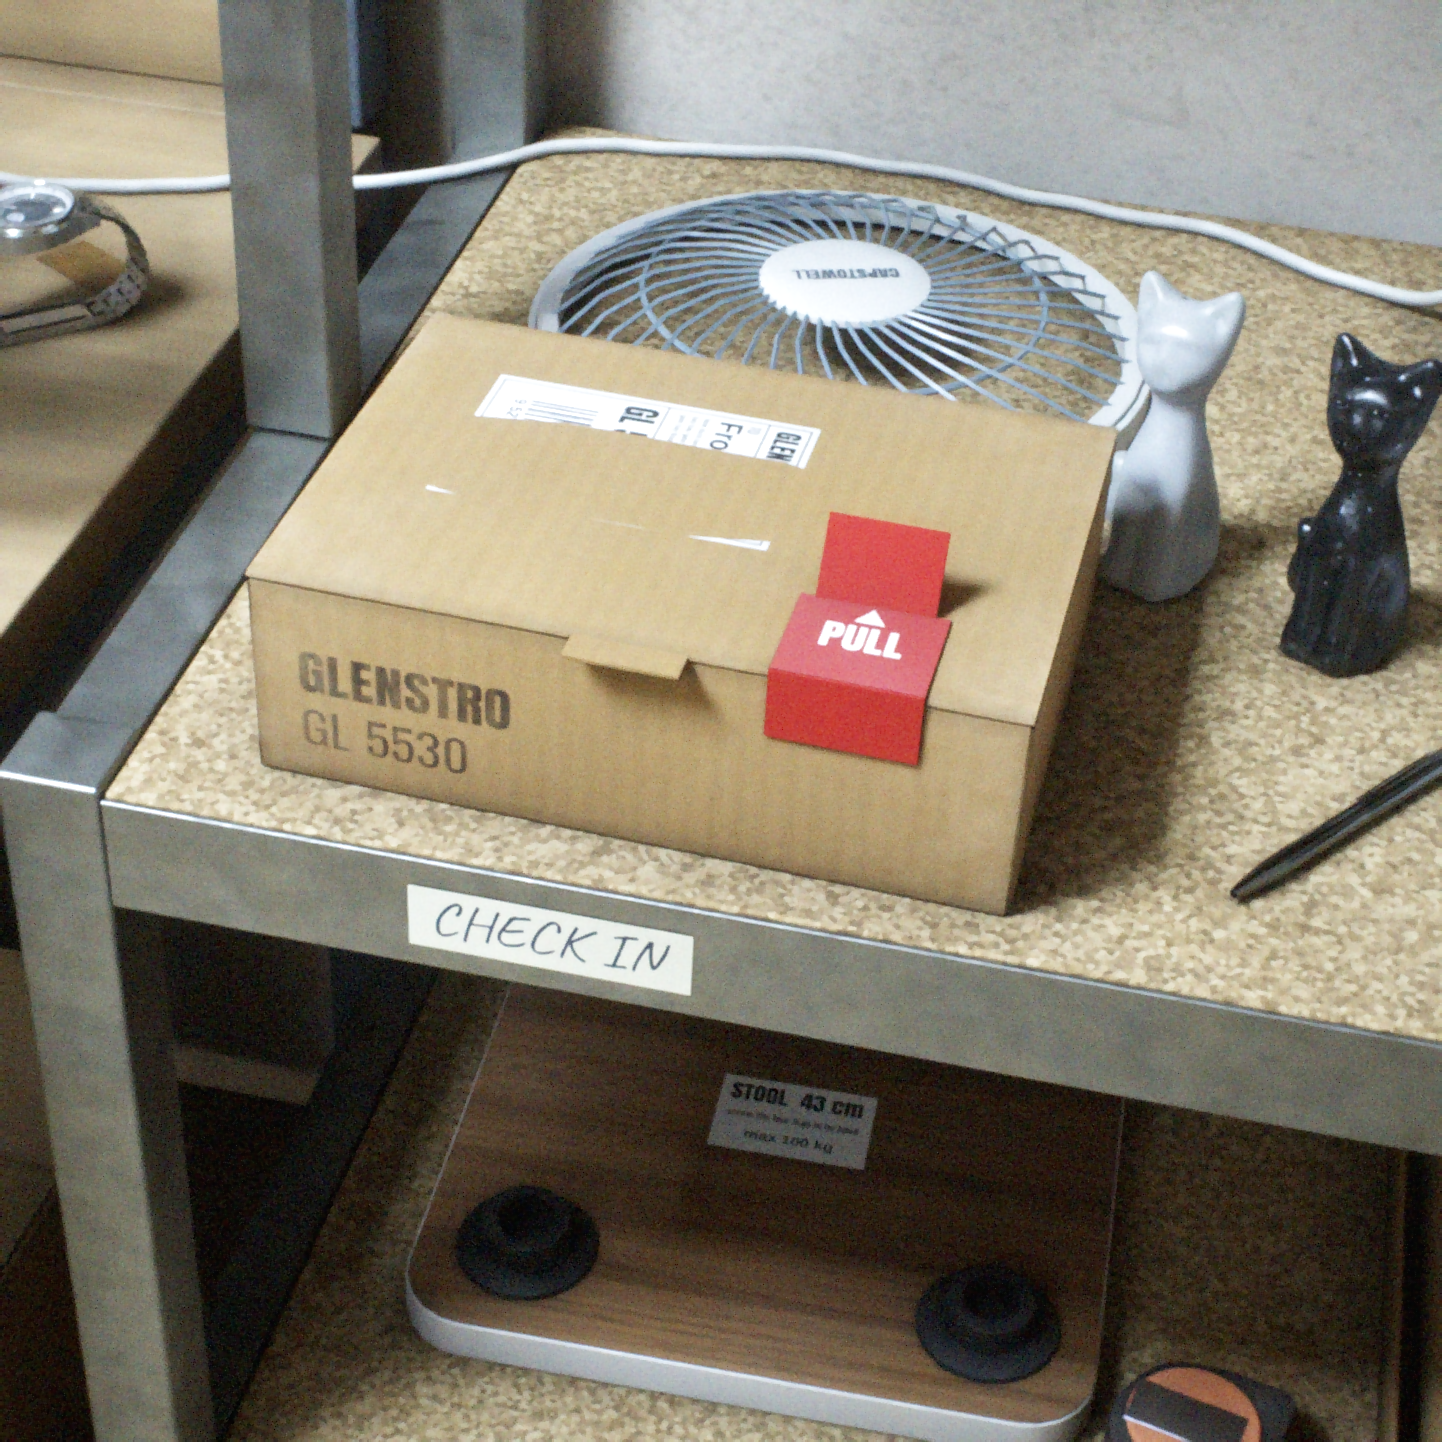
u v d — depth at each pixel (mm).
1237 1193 1220
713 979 828
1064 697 882
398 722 829
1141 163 1214
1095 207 1186
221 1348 1125
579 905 823
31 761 850
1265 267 1158
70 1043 911
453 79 1204
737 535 836
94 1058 912
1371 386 870
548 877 821
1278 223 1216
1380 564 898
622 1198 1171
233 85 934
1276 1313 1165
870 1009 821
